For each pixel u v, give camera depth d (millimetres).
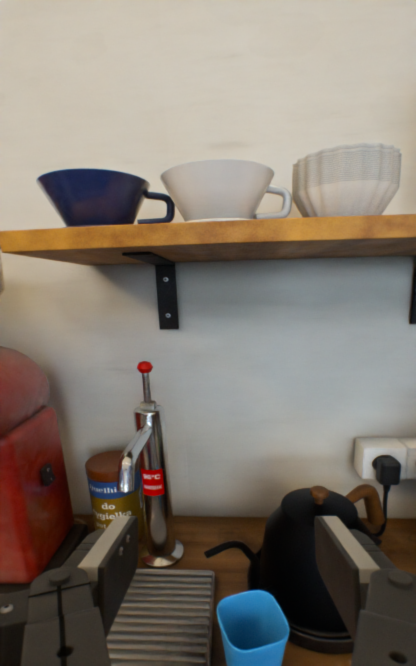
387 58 481
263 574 476
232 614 396
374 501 516
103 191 384
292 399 608
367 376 591
